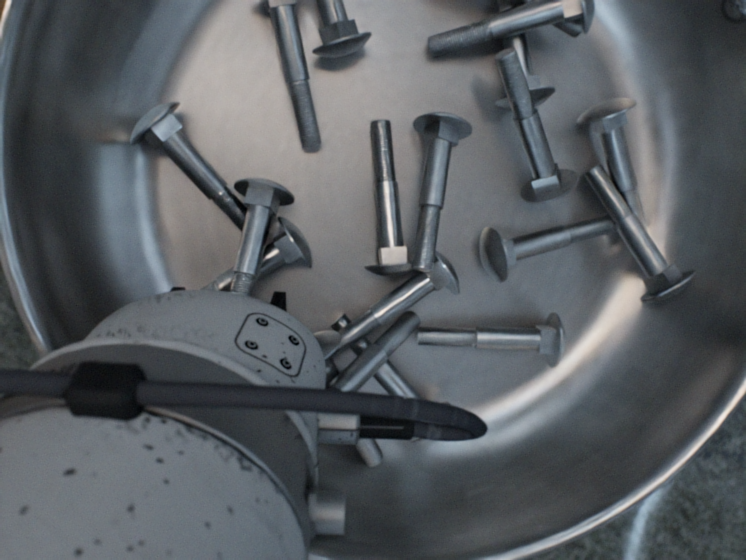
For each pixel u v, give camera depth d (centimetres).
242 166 25.1
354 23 23.6
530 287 27.6
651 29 25.7
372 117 25.6
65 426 10.3
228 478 10.7
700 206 26.5
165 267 25.0
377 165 24.9
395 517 24.7
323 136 25.4
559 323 25.7
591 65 26.6
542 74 26.3
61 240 21.6
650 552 31.0
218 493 10.3
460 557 22.6
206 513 9.8
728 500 31.1
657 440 24.4
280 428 12.9
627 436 25.5
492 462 26.9
